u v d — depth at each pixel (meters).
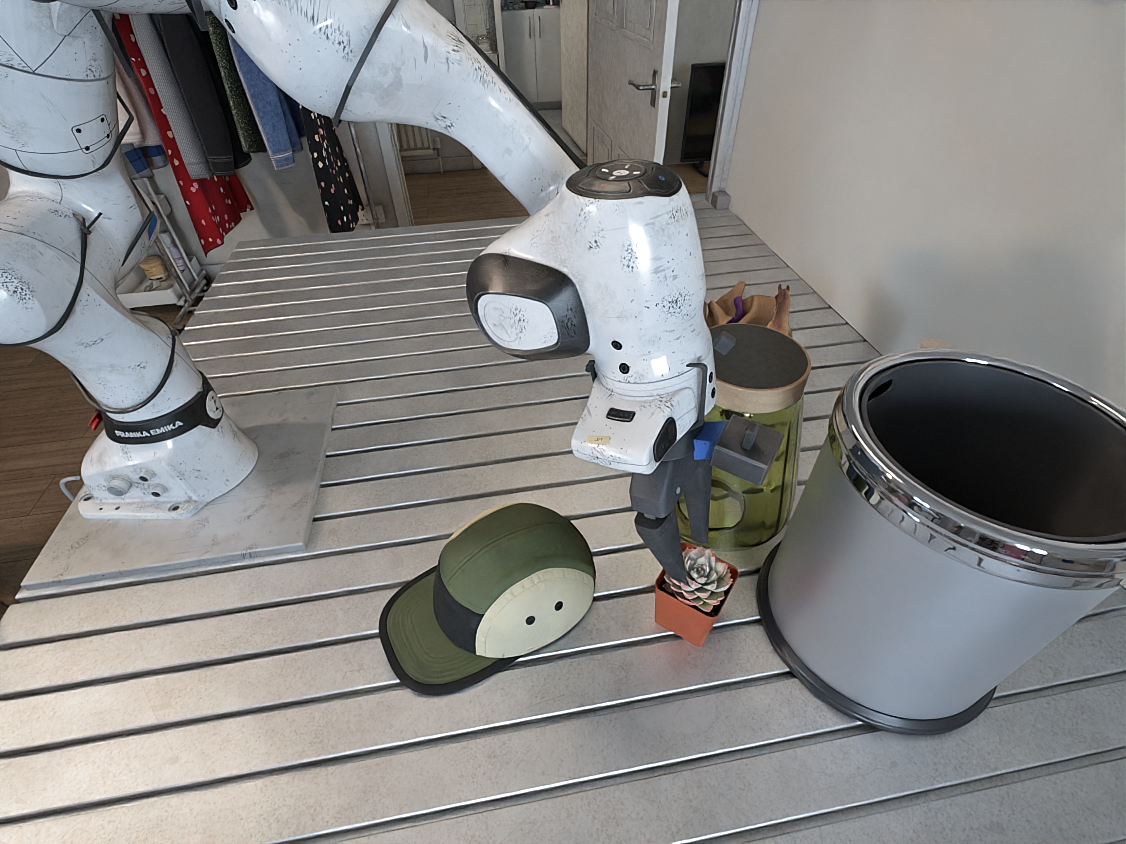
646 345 0.365
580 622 0.620
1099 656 0.579
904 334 0.922
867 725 0.545
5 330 0.492
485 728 0.543
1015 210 0.706
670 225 0.324
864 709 0.530
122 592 0.661
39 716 0.558
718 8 2.577
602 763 0.515
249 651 0.604
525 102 0.436
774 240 1.287
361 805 0.495
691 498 0.532
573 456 0.813
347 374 0.976
